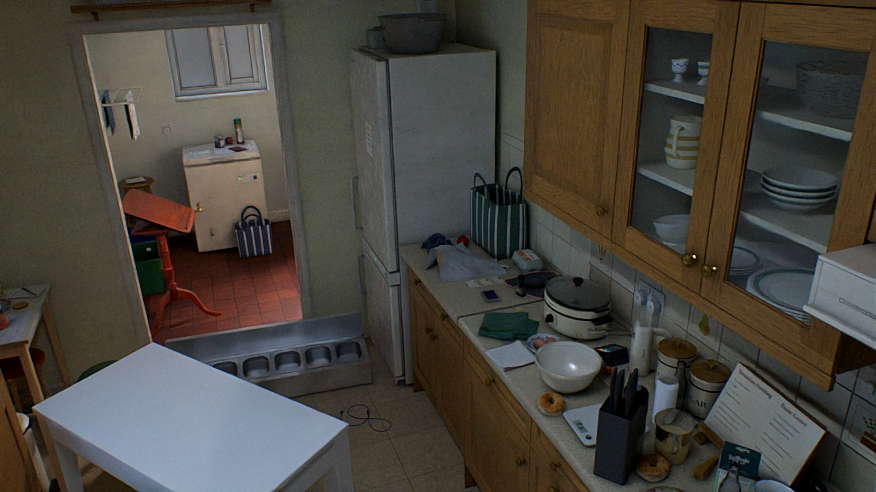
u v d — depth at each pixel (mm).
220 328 4478
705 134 1580
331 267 4056
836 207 1277
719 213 1578
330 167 3825
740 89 1455
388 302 3582
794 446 1705
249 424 2327
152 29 3245
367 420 3527
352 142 3816
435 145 3297
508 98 3284
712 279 1636
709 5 1501
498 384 2437
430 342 3266
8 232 3355
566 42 2102
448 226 3489
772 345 1486
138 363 2709
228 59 5823
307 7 3467
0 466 2473
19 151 3241
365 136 3481
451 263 3031
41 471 2996
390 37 3179
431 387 3380
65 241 3467
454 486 3061
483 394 2603
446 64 3165
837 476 1744
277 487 2044
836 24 1211
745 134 1462
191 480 2074
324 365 3731
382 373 3932
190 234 6104
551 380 2147
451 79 3201
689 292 1730
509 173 3308
